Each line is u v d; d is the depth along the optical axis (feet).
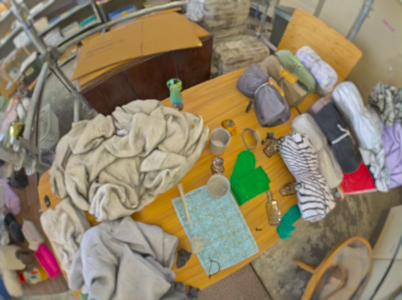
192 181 1.920
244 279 3.331
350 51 2.253
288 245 3.620
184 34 2.512
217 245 1.621
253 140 2.094
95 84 2.261
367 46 3.281
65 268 1.256
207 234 1.674
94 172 1.588
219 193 1.833
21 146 1.605
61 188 1.740
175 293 1.190
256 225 1.694
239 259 1.543
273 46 5.133
